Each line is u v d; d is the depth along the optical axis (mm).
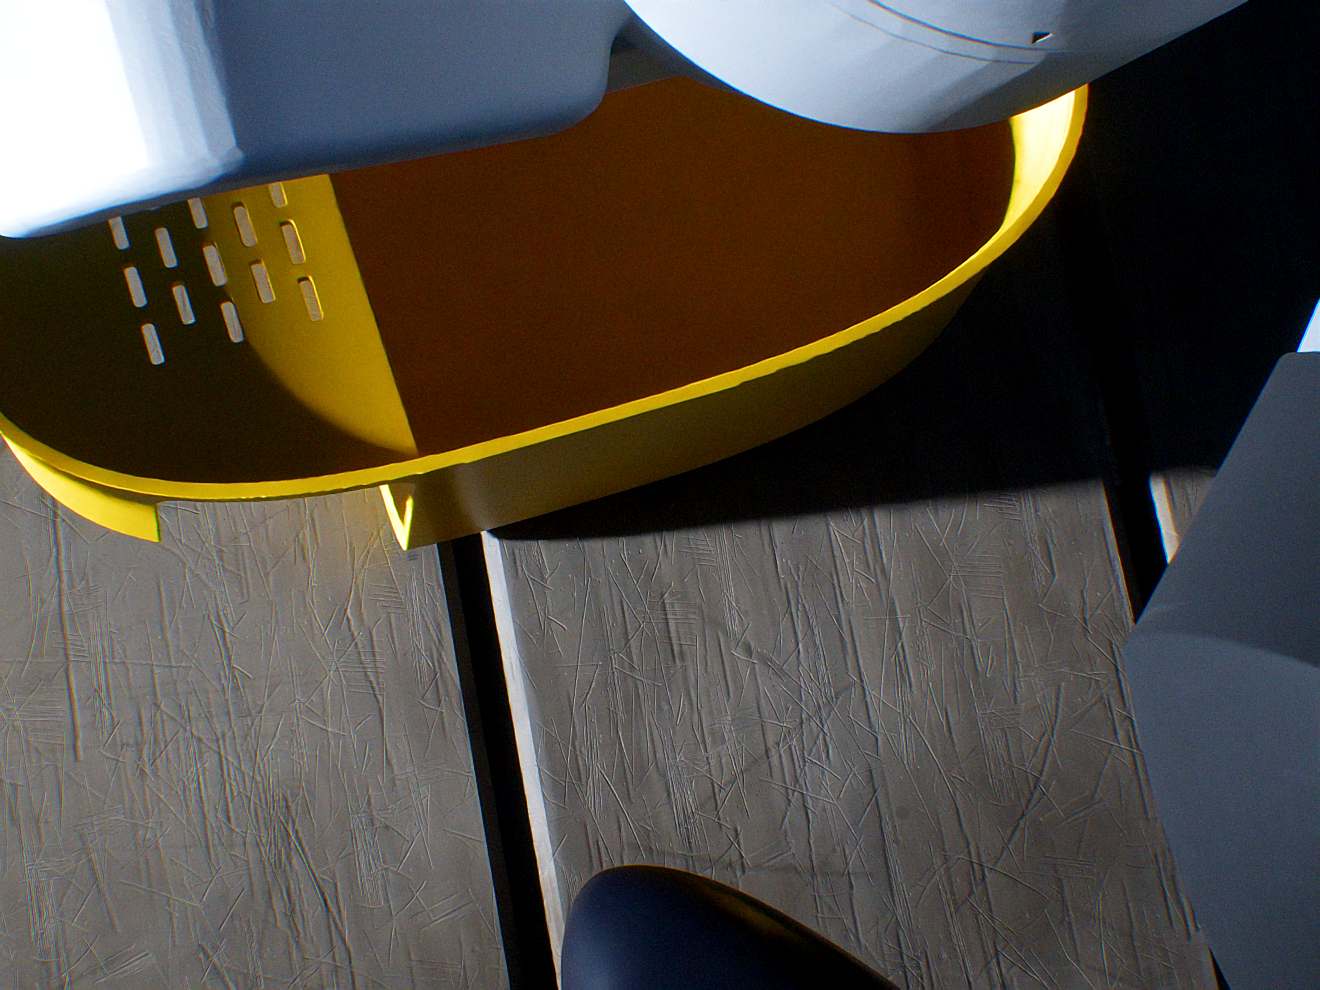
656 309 724
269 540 707
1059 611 712
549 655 703
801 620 708
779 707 703
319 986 681
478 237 727
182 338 647
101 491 644
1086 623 712
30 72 450
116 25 436
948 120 420
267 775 693
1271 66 752
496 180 731
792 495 716
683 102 739
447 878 689
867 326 645
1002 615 711
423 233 726
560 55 446
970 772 701
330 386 646
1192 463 724
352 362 647
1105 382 743
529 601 706
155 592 703
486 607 724
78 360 644
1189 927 694
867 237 732
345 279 652
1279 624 313
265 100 435
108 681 697
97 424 641
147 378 644
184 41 435
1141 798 702
